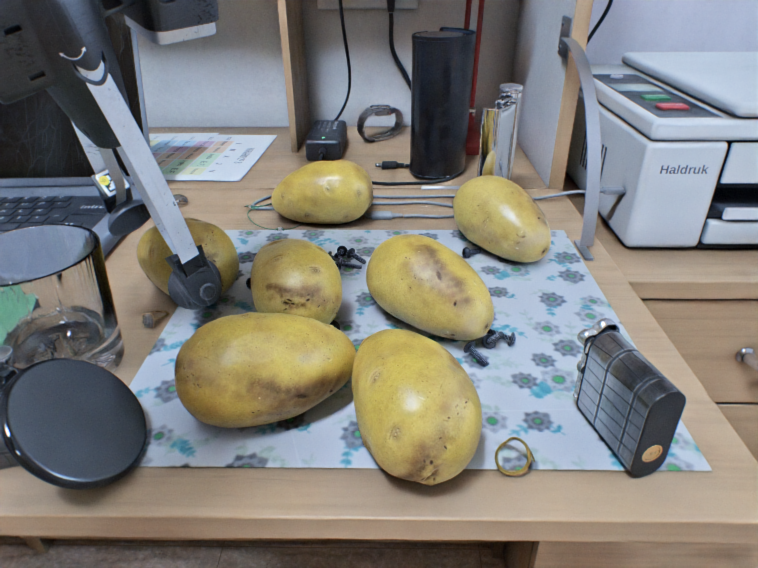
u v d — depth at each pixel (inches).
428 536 11.61
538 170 29.04
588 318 17.42
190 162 30.83
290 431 13.37
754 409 27.04
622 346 12.18
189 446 12.99
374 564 41.89
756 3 34.44
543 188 27.27
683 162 23.38
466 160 30.96
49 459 10.93
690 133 22.76
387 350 11.97
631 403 11.51
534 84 29.90
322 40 34.67
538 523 11.34
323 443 13.04
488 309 15.35
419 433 10.61
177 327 17.15
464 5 33.55
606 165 27.67
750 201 25.24
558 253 21.20
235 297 18.63
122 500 11.76
